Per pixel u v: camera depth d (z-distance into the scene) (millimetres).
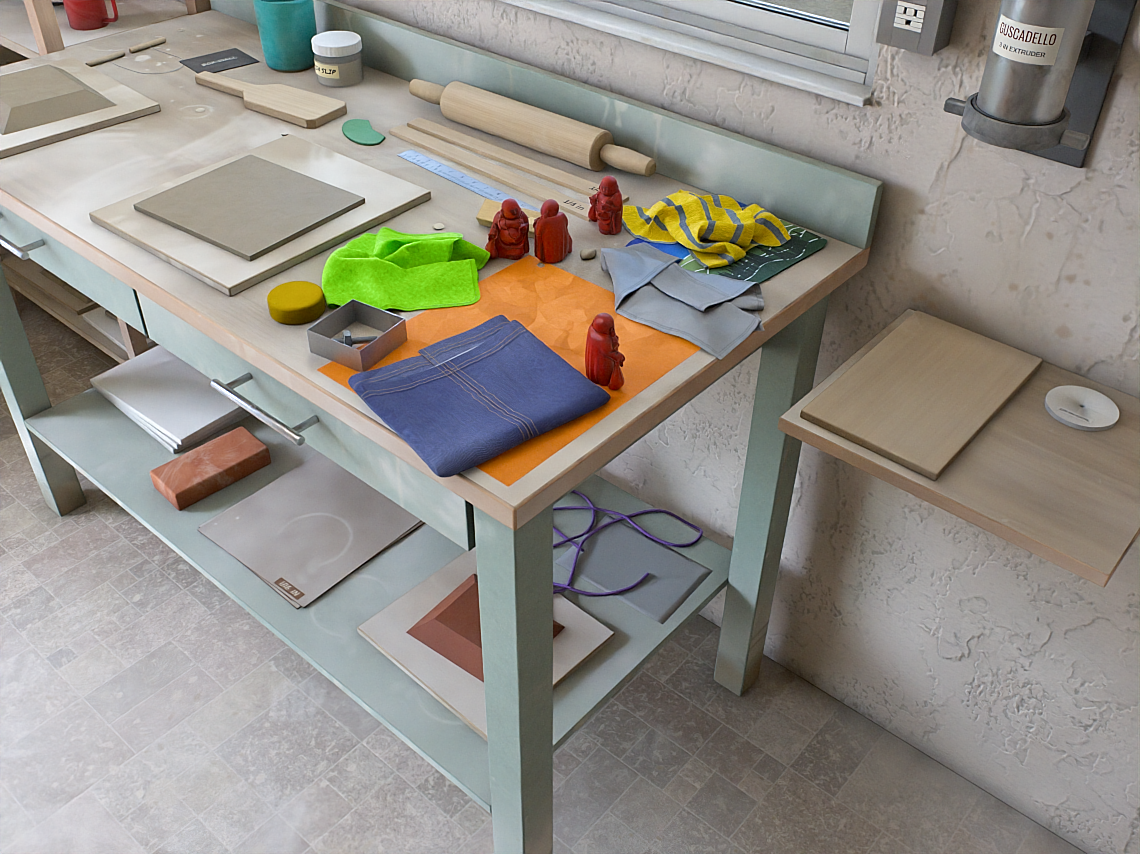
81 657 1966
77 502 2271
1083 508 1130
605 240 1409
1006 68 1050
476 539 1135
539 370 1152
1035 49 1025
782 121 1434
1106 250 1230
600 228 1417
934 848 1689
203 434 2039
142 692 1906
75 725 1850
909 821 1725
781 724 1869
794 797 1757
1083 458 1195
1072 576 1465
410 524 1870
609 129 1591
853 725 1869
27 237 1607
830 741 1843
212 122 1696
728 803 1747
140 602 2072
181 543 1834
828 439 1215
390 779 1774
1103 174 1193
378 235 1397
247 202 1436
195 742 1826
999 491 1149
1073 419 1240
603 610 1726
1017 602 1548
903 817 1731
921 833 1709
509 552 1102
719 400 1758
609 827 1711
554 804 1742
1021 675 1606
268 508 1898
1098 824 1642
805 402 1270
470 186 1527
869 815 1733
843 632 1820
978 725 1713
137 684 1919
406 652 1637
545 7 1595
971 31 1216
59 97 1675
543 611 1196
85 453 2018
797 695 1918
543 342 1219
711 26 1475
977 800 1757
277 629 1687
